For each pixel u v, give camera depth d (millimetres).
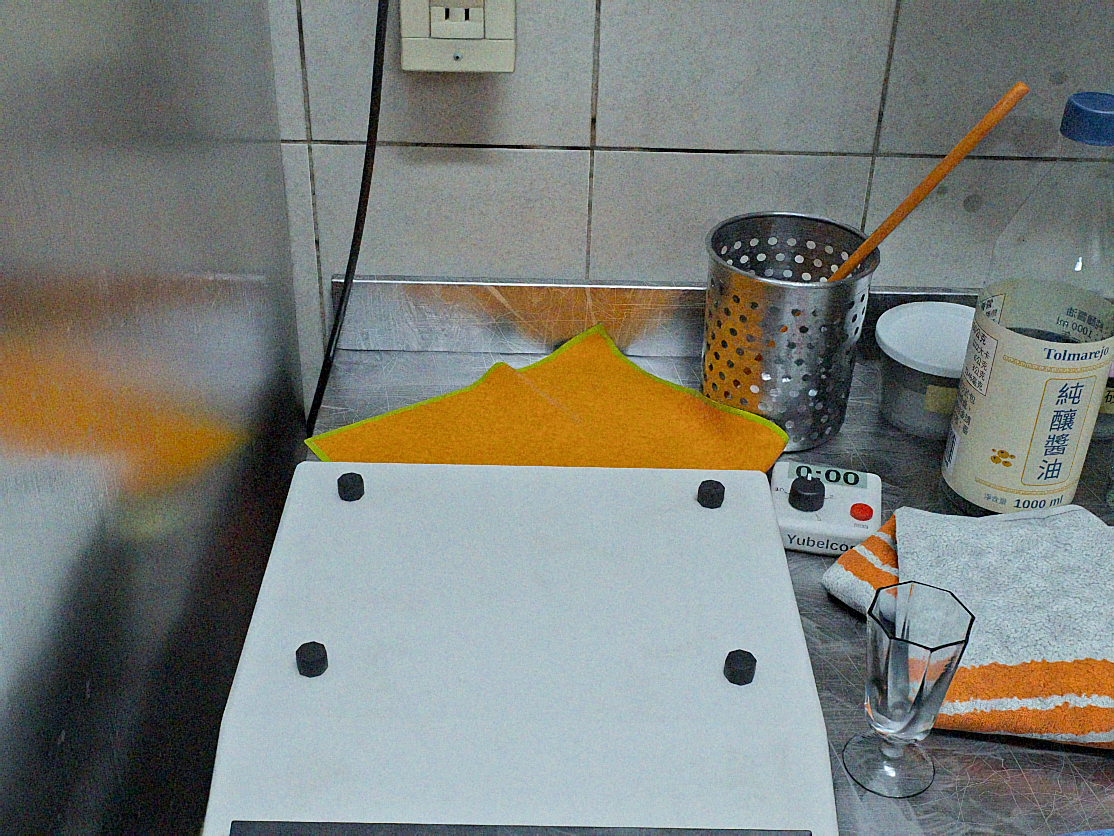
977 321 794
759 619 627
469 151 955
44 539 496
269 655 598
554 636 613
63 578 517
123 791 599
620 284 1001
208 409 738
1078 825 649
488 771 554
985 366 791
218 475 764
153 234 627
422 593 637
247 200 824
